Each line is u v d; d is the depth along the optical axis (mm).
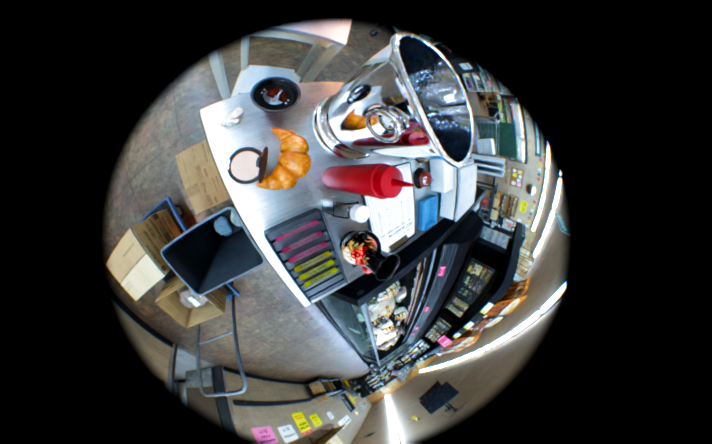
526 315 1262
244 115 175
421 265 1063
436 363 6601
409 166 403
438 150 107
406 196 447
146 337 479
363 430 1952
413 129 107
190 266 488
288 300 1502
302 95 200
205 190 755
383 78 75
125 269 220
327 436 1109
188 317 668
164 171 517
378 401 6550
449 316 1128
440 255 733
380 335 1292
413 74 114
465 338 709
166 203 508
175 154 519
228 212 906
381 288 543
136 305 521
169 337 829
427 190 504
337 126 196
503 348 1330
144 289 308
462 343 755
